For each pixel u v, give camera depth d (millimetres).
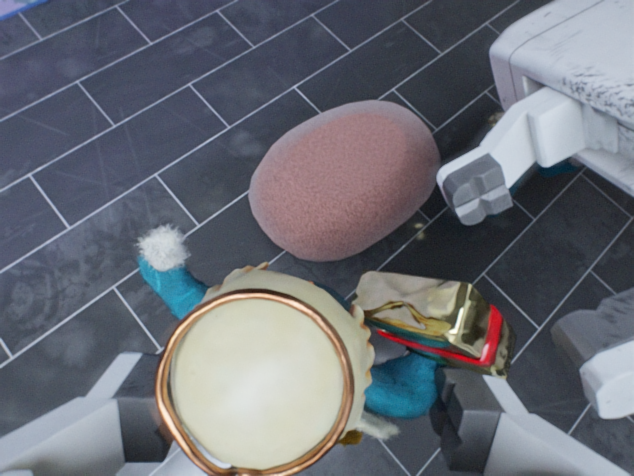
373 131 358
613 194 477
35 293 366
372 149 349
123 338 360
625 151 116
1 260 373
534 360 393
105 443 74
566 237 448
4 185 399
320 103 479
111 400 74
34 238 384
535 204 459
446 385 90
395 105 388
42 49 464
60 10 487
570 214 460
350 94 488
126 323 365
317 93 484
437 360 94
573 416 378
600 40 116
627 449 372
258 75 484
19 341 350
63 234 388
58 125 430
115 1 502
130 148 430
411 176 348
